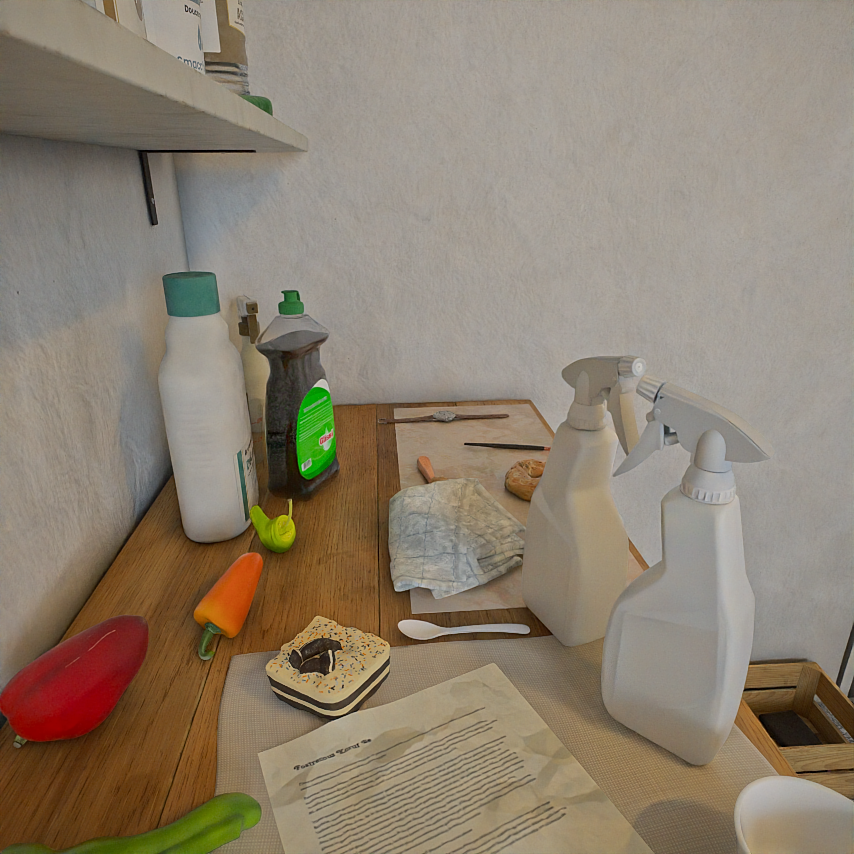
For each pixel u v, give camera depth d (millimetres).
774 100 1081
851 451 1352
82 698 462
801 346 1252
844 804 370
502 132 1064
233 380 713
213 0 794
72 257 673
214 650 578
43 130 510
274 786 446
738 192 1133
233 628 574
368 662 502
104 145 743
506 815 424
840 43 1056
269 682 539
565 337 1205
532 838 410
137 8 476
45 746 480
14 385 559
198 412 681
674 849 403
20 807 434
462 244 1126
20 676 469
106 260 757
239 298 1011
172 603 641
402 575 653
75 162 686
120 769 461
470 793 440
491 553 693
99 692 469
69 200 670
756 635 1523
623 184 1111
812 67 1067
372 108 1035
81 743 483
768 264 1186
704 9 1020
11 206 564
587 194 1112
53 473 618
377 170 1071
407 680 540
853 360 1273
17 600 549
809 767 1324
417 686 534
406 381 1212
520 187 1099
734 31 1036
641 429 1293
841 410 1313
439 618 617
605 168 1099
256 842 409
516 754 469
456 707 512
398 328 1172
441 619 615
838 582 1483
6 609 533
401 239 1115
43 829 419
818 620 1522
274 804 433
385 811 428
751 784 379
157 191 940
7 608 534
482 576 660
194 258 1100
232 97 455
